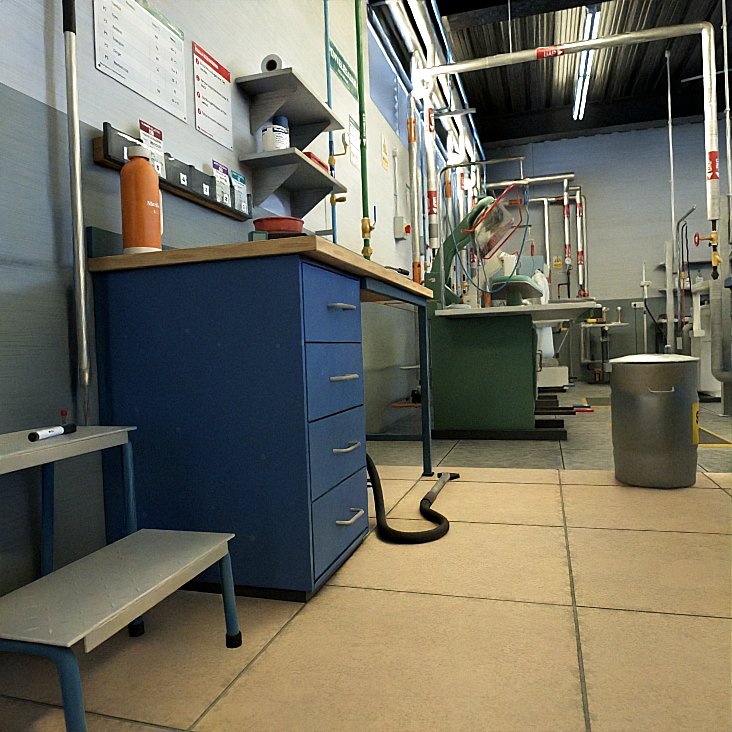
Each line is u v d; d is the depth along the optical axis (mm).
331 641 1196
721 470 2587
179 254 1423
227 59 2220
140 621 1251
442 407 3784
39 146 1367
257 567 1411
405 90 5526
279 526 1389
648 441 2315
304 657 1136
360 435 1753
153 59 1781
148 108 1759
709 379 5575
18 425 1294
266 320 1378
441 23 4639
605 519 1947
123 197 1506
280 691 1023
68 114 1406
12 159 1295
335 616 1309
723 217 4301
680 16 5578
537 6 4673
